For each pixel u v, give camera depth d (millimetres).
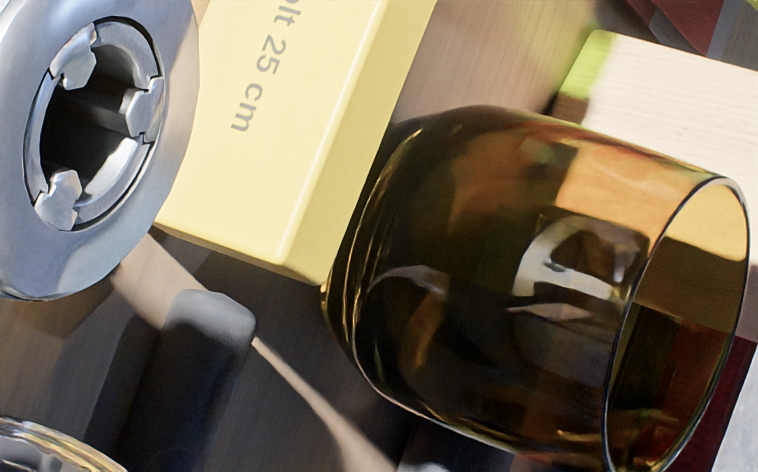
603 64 634
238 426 537
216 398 487
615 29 658
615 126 622
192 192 464
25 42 253
